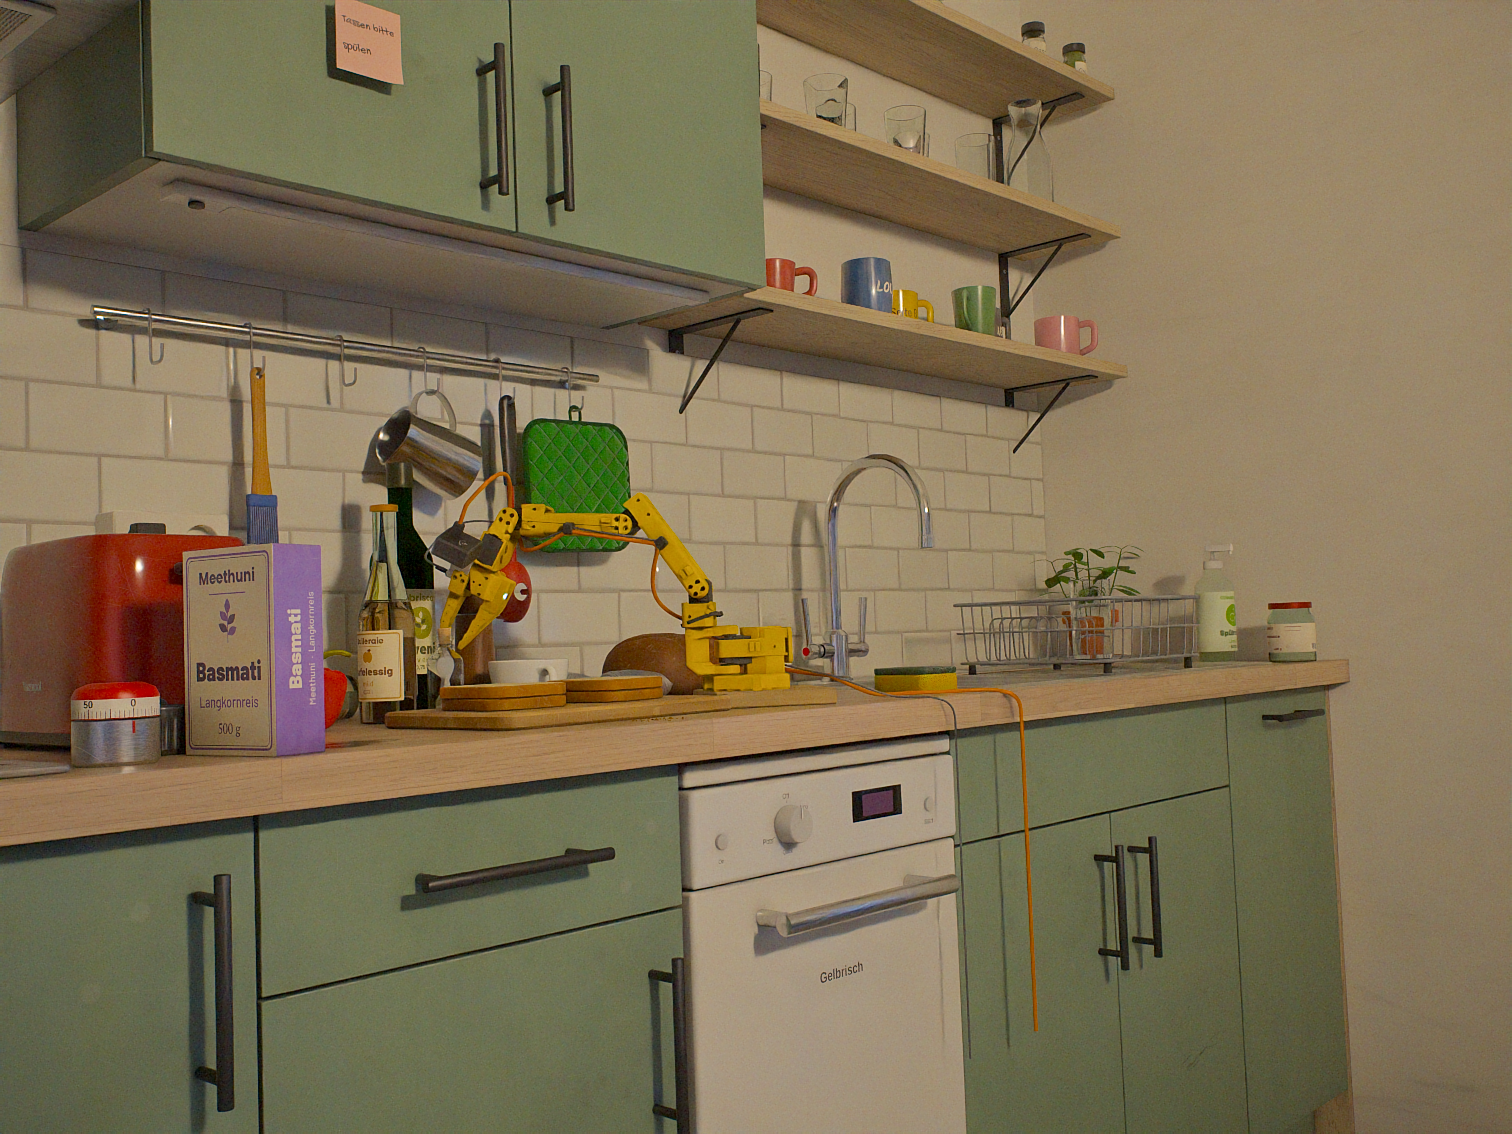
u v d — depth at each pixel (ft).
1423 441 8.244
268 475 5.557
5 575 4.514
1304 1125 8.465
